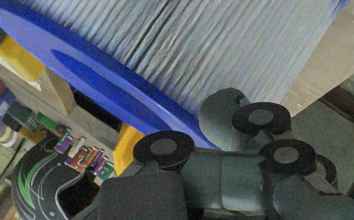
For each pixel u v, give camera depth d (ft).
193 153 0.687
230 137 0.838
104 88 1.156
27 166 8.325
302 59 1.051
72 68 1.128
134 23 0.911
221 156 0.683
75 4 0.922
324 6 1.025
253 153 0.689
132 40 0.910
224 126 0.842
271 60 0.993
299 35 1.007
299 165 0.665
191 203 0.693
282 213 0.663
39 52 1.129
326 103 12.974
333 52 1.364
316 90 1.620
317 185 0.656
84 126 6.095
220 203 0.688
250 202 0.678
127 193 0.509
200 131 0.942
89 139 6.498
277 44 0.986
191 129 0.935
